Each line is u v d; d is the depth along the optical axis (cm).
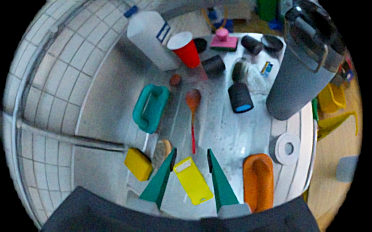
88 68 24.5
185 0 29.5
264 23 109.7
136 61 38.7
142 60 41.2
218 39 31.8
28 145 7.9
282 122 20.2
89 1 12.3
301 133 16.7
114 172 35.7
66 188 18.3
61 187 16.6
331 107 36.3
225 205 5.1
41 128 12.0
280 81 12.3
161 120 33.7
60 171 17.8
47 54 10.0
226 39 29.3
